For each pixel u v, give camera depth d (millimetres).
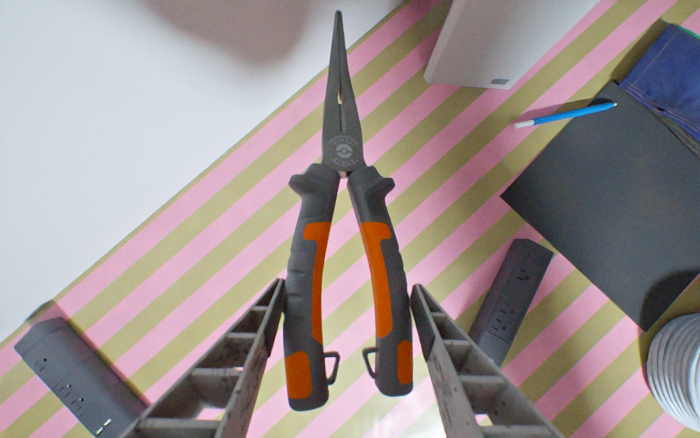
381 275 128
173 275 392
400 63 414
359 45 418
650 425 365
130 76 227
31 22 163
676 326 357
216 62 274
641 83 388
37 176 238
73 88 205
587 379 371
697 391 316
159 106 268
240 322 102
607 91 402
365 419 371
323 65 407
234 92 323
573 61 410
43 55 178
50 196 262
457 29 305
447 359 91
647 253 381
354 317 383
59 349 358
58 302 391
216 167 405
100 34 191
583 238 384
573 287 382
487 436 71
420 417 370
